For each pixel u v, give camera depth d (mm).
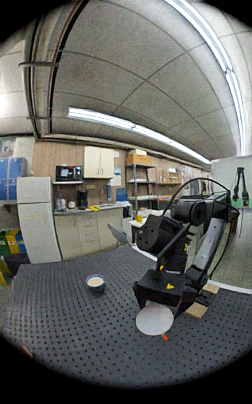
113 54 533
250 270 718
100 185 2473
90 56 501
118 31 265
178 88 1015
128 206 2538
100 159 2180
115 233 1194
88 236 1714
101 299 315
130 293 363
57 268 474
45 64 309
